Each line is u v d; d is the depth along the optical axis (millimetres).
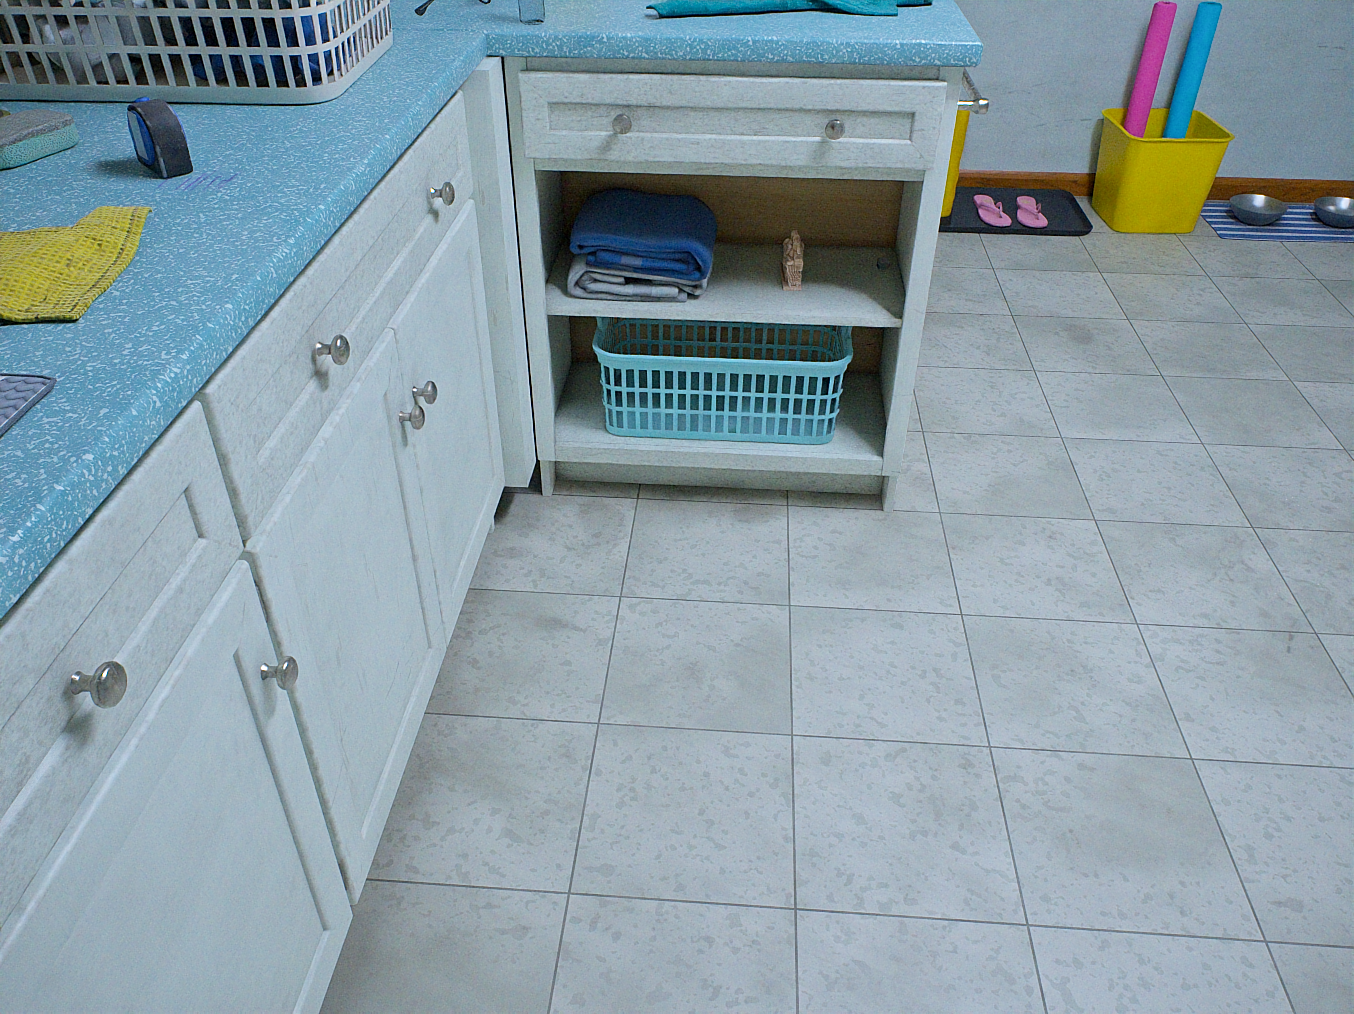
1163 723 1696
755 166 1741
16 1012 666
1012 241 3277
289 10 1235
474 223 1687
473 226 1682
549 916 1418
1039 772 1616
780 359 2327
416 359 1438
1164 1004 1323
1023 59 3369
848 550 2048
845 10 1721
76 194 1058
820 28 1646
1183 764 1629
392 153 1227
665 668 1791
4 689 640
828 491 2202
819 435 2119
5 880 649
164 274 906
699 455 2080
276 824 1051
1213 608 1918
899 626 1876
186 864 874
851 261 2101
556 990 1335
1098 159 3432
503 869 1476
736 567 2006
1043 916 1421
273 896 1048
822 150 1697
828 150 1697
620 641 1843
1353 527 2113
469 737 1667
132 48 1266
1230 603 1929
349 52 1438
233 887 960
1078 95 3420
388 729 1382
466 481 1721
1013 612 1907
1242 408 2480
